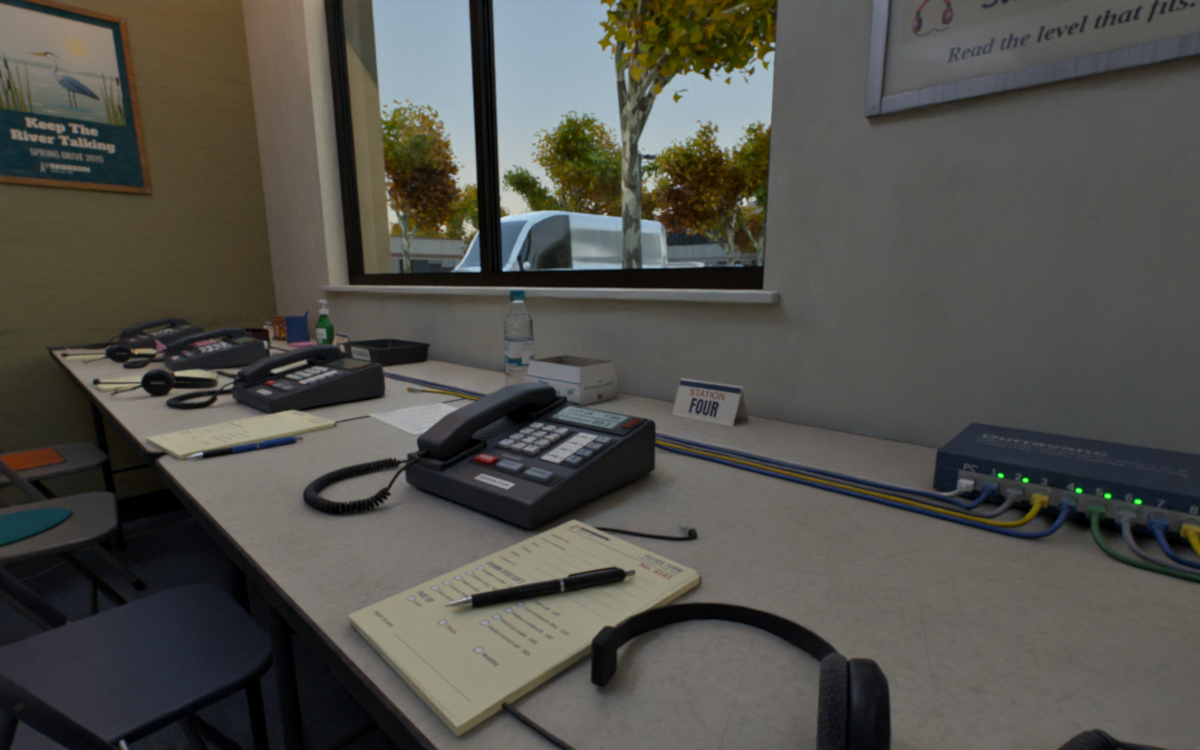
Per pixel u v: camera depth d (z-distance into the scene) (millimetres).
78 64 2054
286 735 782
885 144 813
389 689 333
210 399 1070
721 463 729
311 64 2048
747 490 639
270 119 2361
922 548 501
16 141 1968
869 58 801
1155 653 360
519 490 554
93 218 2141
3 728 600
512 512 543
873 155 826
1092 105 660
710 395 954
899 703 320
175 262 2339
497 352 1518
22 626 1642
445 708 308
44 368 2098
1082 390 703
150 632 900
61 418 2149
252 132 2475
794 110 894
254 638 884
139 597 1789
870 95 806
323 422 923
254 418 953
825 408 929
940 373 807
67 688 778
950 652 362
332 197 2159
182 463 746
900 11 771
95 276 2167
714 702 321
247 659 835
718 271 1111
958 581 446
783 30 888
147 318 2297
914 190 797
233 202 2458
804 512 579
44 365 2097
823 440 832
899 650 365
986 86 715
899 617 400
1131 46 624
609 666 332
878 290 848
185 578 1901
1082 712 312
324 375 1097
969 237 760
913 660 355
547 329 1367
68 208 2089
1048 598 422
